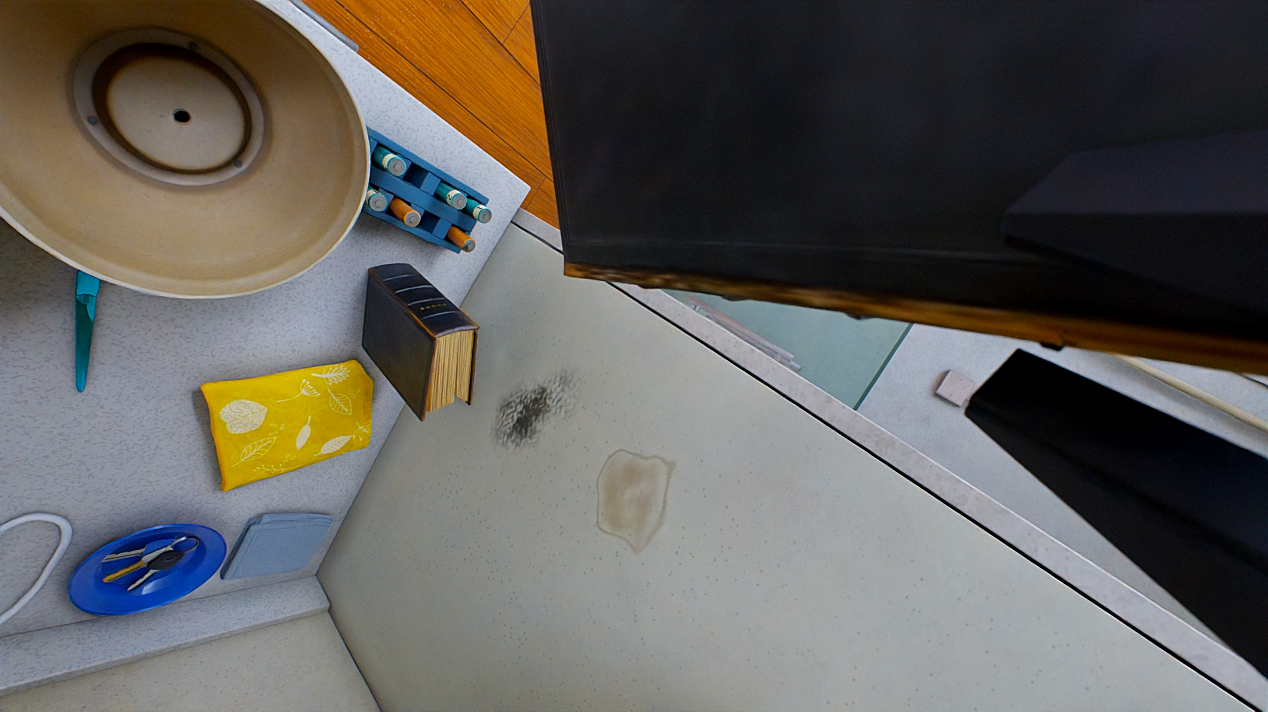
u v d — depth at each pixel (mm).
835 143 58
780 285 71
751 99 65
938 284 53
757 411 344
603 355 412
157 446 337
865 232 58
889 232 56
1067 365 1242
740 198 72
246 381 353
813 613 301
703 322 378
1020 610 251
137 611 369
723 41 65
